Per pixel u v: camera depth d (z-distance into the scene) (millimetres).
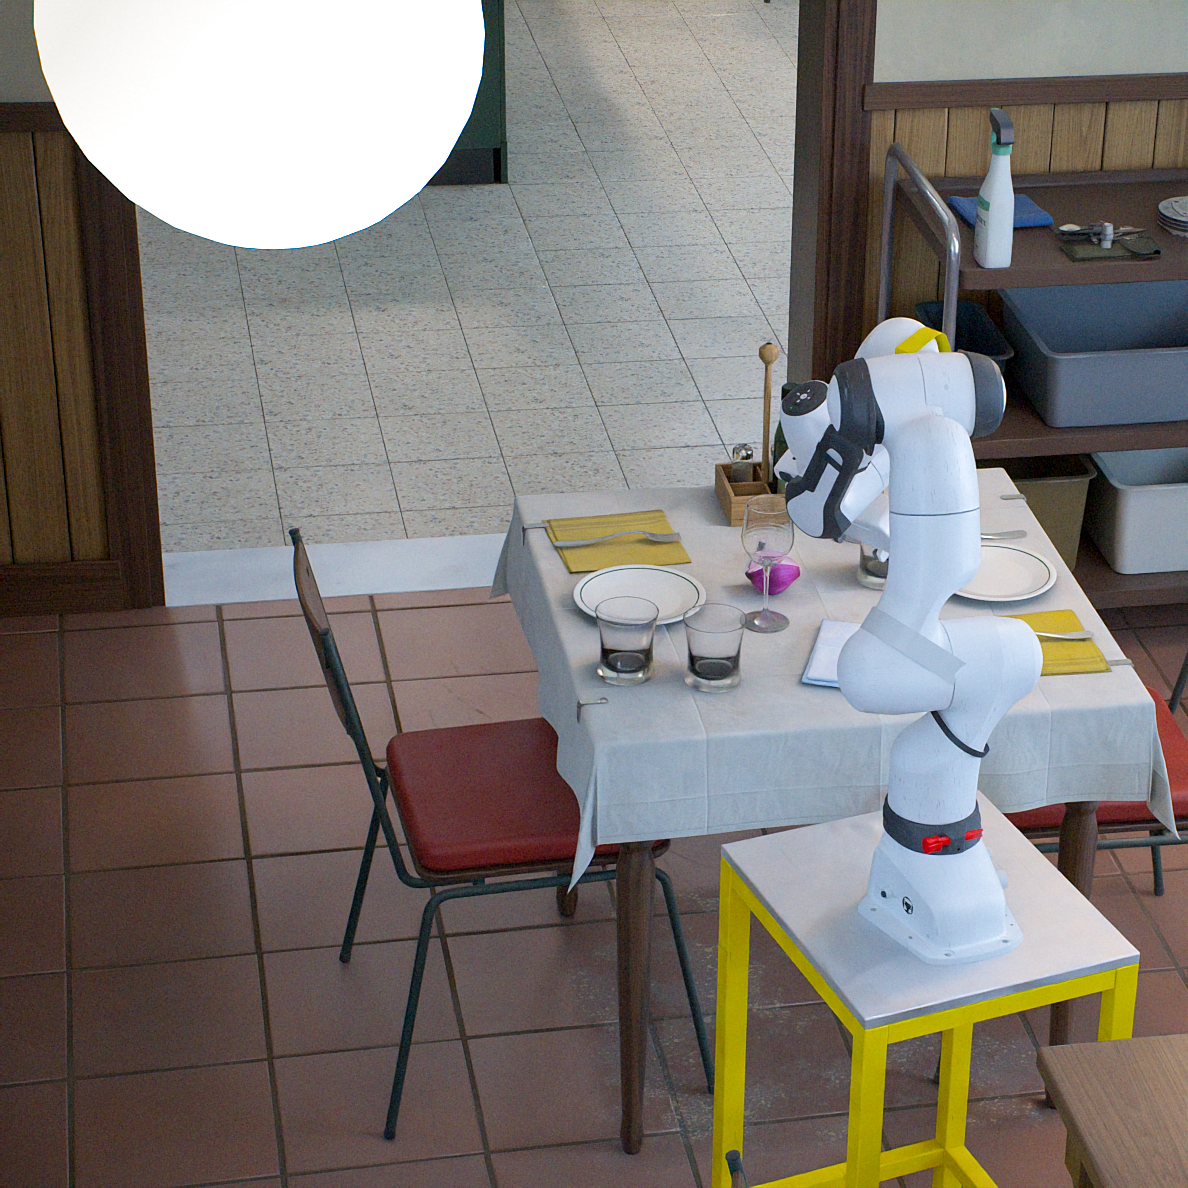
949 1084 4380
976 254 5777
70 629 6131
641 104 9130
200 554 6432
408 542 6524
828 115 6062
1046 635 4619
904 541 3726
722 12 9971
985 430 3804
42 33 1821
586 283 7867
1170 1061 3699
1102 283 5757
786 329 7659
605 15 9884
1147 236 5943
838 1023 5054
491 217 8250
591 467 6898
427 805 4705
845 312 6257
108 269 5875
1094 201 6104
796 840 4064
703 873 5434
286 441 6947
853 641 3751
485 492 6760
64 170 5783
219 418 7038
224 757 5718
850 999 3747
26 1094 4805
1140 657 6216
